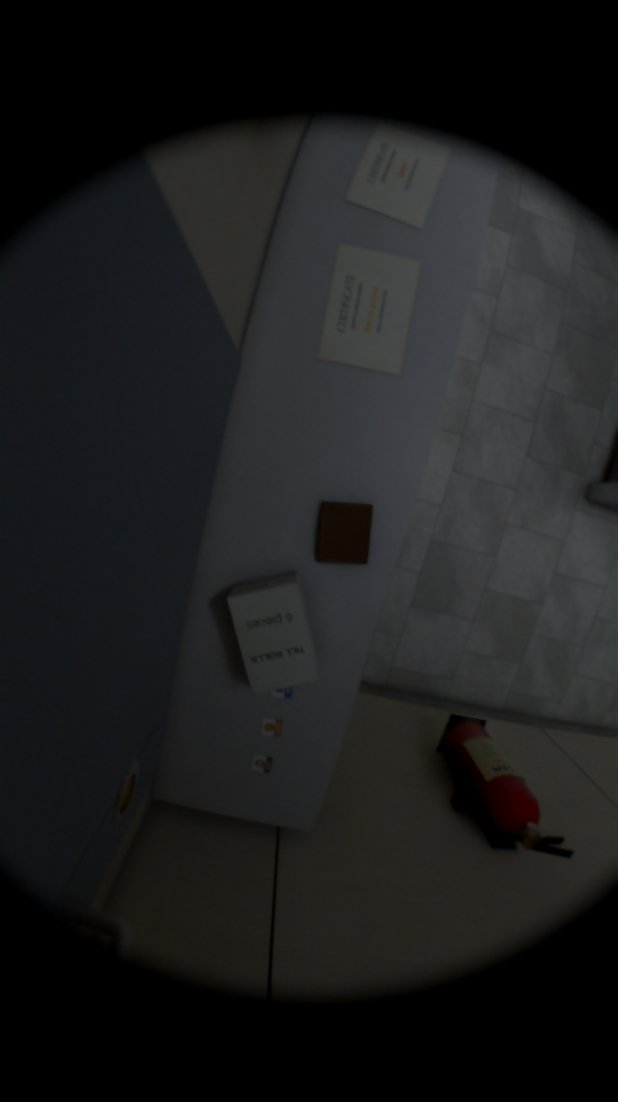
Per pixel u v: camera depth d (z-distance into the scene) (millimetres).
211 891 672
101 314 88
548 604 1726
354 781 1097
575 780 1327
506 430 1586
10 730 91
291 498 703
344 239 626
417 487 706
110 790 187
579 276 1473
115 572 140
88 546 115
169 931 570
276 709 776
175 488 185
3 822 91
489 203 616
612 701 1832
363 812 983
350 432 686
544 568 1696
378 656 1745
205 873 707
